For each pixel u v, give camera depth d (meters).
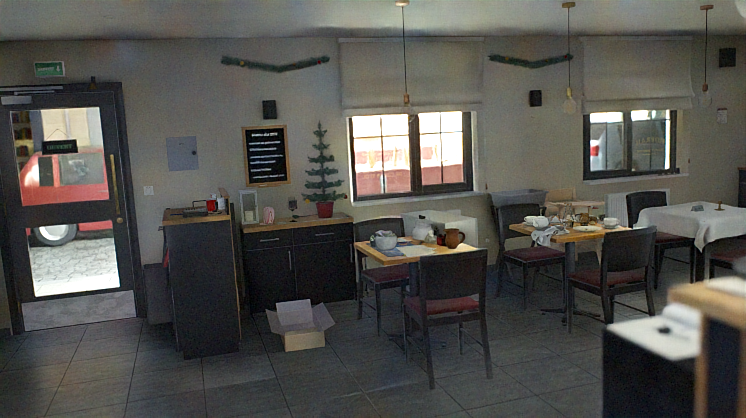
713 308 1.488
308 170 5.789
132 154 5.295
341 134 5.843
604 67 6.583
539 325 4.767
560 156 6.618
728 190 7.413
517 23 5.453
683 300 1.579
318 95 5.728
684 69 6.930
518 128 6.418
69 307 5.290
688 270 6.126
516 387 3.701
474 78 6.142
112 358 4.524
